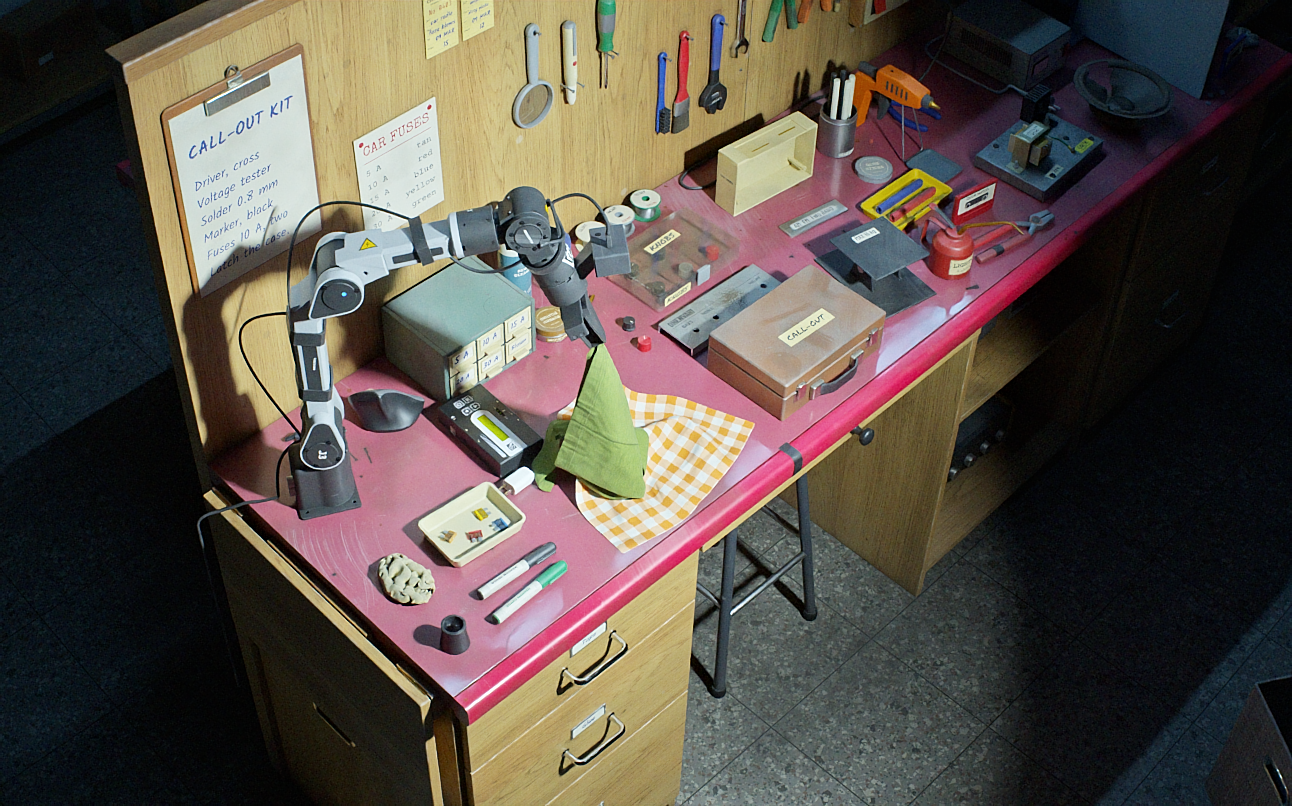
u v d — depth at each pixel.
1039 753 3.109
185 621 3.306
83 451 3.632
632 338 2.658
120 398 3.751
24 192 4.295
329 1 2.157
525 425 2.476
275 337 2.425
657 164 2.903
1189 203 3.338
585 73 2.627
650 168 2.894
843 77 2.936
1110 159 3.027
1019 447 3.571
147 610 3.323
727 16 2.822
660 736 2.745
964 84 3.187
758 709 3.182
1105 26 3.257
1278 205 4.338
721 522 2.406
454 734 2.271
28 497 3.531
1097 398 3.536
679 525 2.384
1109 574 3.424
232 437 2.469
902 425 3.144
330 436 2.280
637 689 2.580
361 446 2.483
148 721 3.131
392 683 2.218
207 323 2.307
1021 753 3.110
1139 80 3.106
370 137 2.348
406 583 2.284
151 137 2.058
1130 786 3.053
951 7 3.092
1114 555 3.461
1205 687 3.215
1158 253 3.347
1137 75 3.111
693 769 3.085
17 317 3.944
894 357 2.636
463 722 2.187
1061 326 3.276
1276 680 2.824
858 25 3.093
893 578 3.404
